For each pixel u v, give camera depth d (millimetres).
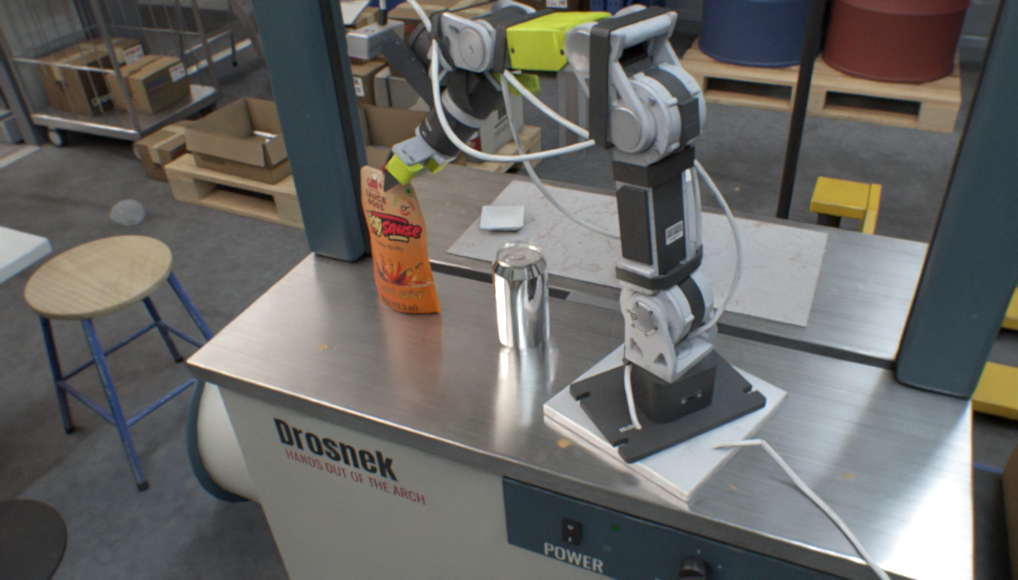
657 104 667
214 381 988
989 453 1842
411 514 1015
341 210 1100
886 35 3249
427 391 927
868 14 3252
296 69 988
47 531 1753
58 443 1995
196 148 2859
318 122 1023
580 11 3857
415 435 878
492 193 1311
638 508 796
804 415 869
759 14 3409
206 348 1008
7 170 3342
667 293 765
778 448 831
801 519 756
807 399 889
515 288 917
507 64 776
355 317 1049
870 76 3366
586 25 672
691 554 823
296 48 970
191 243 2775
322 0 956
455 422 883
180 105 3406
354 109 1068
